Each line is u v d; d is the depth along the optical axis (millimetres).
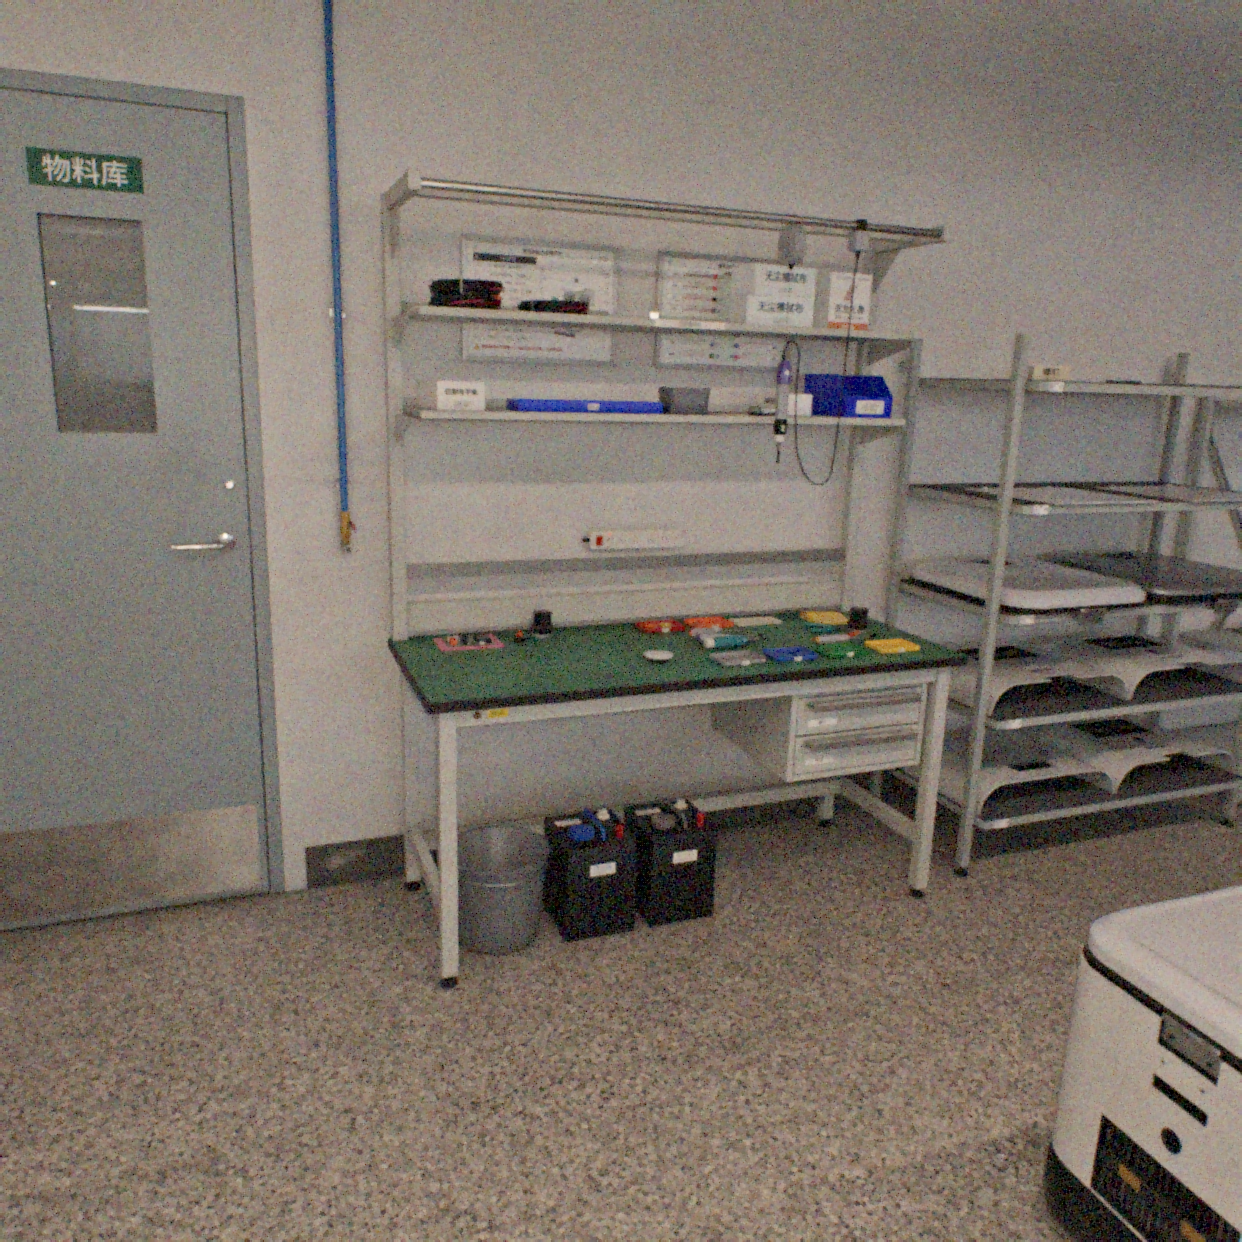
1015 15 3137
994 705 3124
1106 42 3279
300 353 2602
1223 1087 1467
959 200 3212
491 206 2693
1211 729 4134
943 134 3138
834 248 3089
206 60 2383
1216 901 1799
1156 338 3637
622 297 2881
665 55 2771
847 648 2826
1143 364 3642
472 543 2882
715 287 2973
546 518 2946
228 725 2747
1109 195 3420
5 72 2249
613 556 3051
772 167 2958
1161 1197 1583
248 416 2591
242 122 2438
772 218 2555
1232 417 3863
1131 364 3621
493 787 3078
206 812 2777
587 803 3210
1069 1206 1760
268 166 2480
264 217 2502
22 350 2379
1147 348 3632
